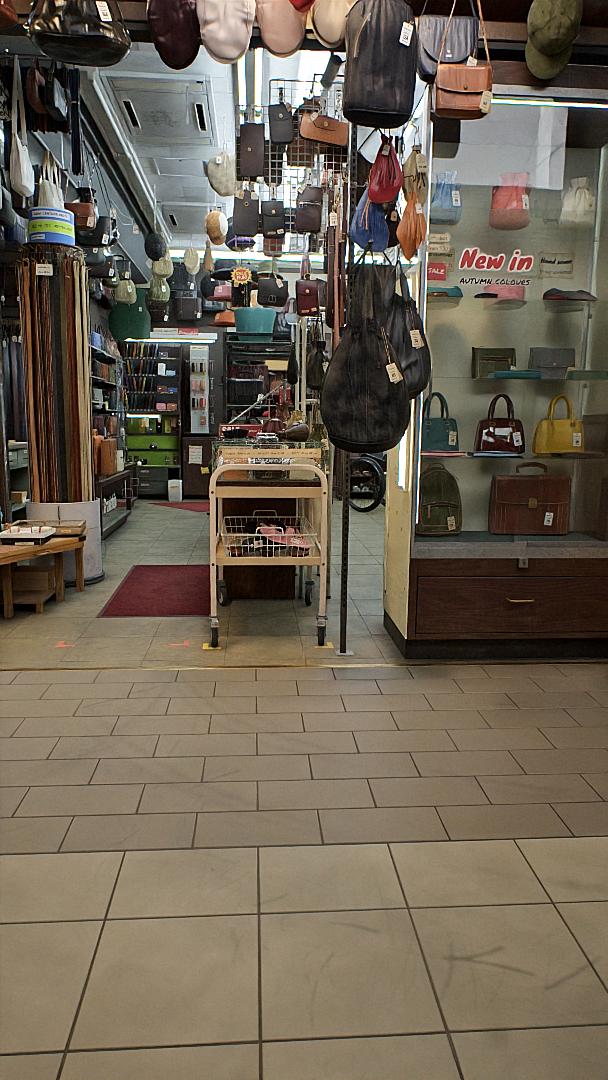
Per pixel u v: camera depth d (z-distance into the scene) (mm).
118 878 1567
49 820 1788
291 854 1661
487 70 2437
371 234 2643
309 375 3784
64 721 2370
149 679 2760
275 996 1251
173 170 5690
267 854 1660
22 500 5130
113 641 3223
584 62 2678
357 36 2299
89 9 2281
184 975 1296
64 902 1487
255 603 3921
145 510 7803
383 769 2072
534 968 1324
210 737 2265
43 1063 1116
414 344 2662
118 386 7228
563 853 1678
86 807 1849
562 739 2283
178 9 2389
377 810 1853
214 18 2322
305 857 1651
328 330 9093
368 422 2534
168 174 5789
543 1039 1171
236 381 4948
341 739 2263
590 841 1728
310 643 3231
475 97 2451
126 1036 1166
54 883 1546
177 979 1286
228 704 2529
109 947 1362
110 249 7033
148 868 1602
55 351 4044
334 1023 1197
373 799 1911
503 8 3009
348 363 2503
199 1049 1145
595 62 2677
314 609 3812
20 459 4940
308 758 2137
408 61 2341
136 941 1379
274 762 2106
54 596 4016
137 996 1247
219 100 4420
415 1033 1182
